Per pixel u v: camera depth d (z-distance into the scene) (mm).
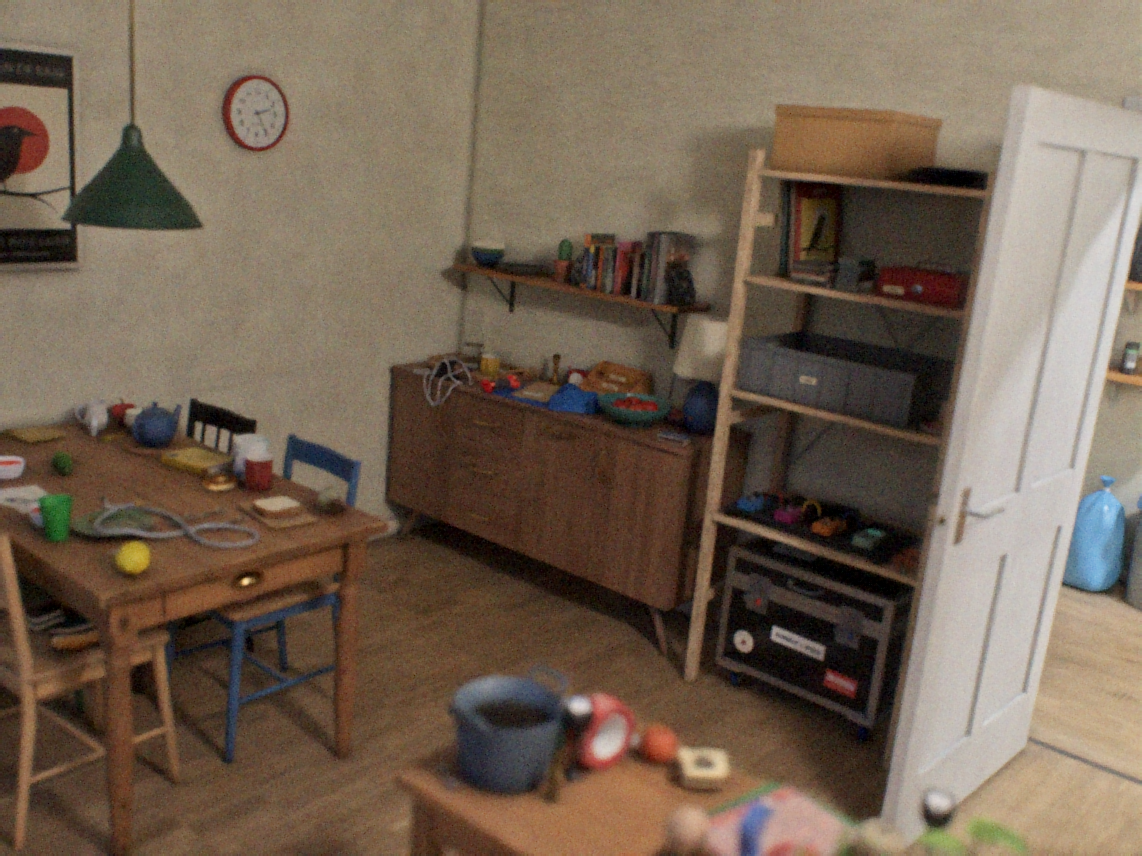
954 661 3057
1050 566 3472
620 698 3811
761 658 3799
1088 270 3098
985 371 2694
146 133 3803
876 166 3315
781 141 3499
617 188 4491
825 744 3628
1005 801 3388
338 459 3423
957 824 3246
